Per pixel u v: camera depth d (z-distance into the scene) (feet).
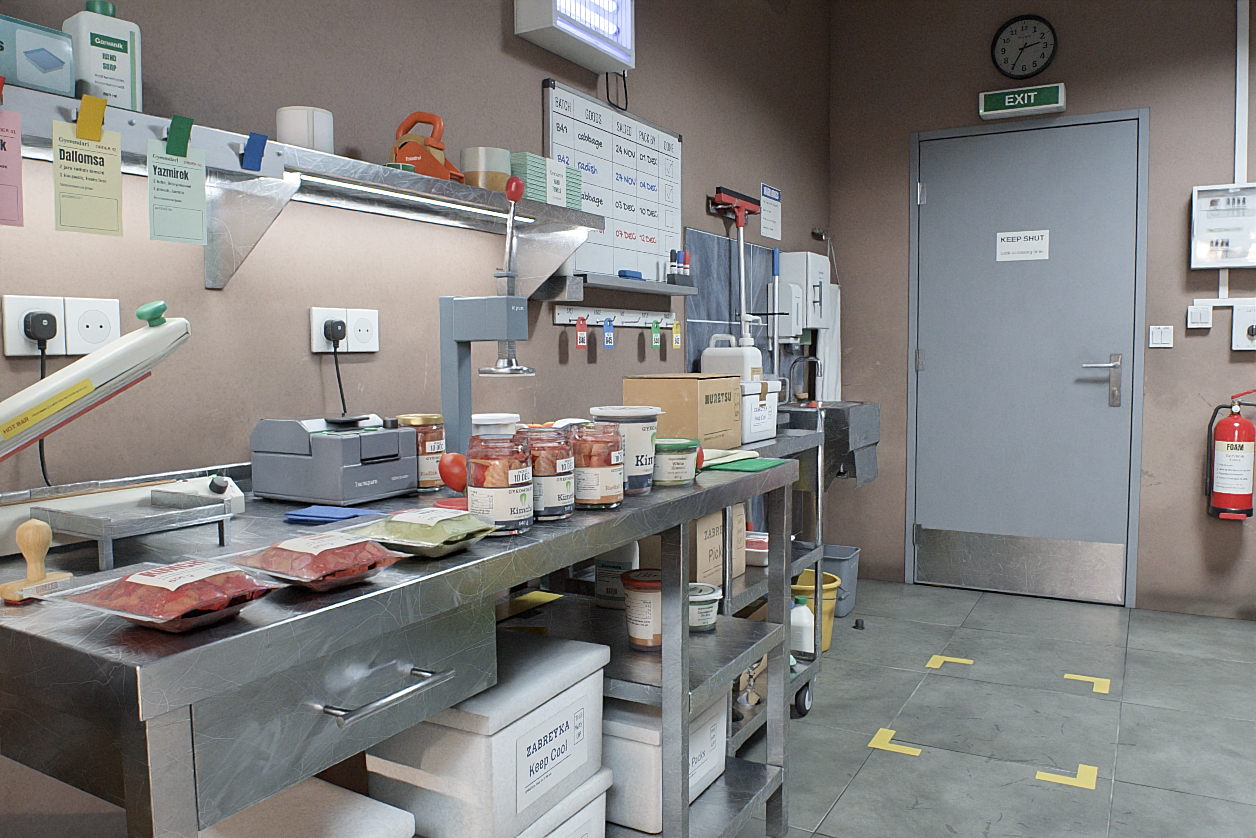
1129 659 10.668
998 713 9.161
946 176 13.646
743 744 8.531
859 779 7.796
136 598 2.549
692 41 10.191
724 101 10.973
